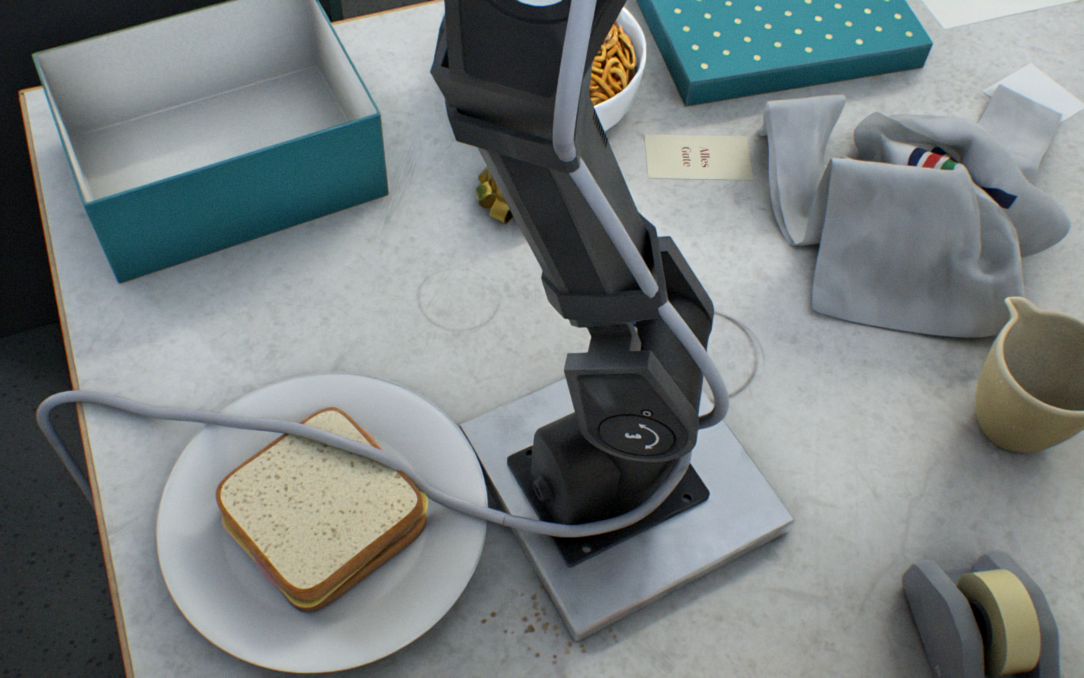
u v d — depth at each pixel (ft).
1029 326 2.372
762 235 2.753
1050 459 2.447
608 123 2.836
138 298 2.566
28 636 4.555
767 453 2.423
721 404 1.841
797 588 2.258
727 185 2.837
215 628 2.099
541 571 2.200
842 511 2.356
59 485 4.924
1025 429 2.291
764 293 2.657
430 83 2.985
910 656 2.192
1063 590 2.282
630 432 1.908
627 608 2.168
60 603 4.636
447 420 2.361
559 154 1.321
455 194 2.779
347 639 2.112
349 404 2.391
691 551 2.235
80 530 4.815
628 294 1.696
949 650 2.079
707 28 3.021
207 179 2.453
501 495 2.282
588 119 1.548
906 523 2.348
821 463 2.416
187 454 2.288
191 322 2.537
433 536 2.249
